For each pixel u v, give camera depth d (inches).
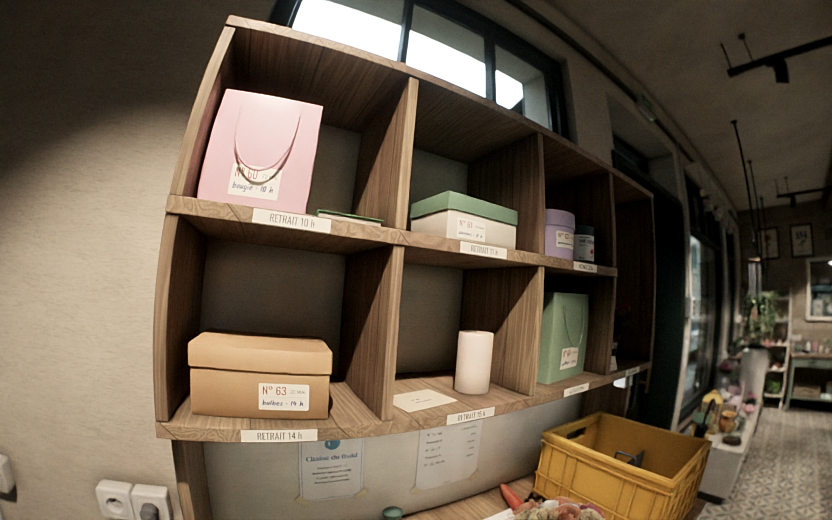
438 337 30.07
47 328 14.79
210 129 15.50
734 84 53.85
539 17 45.13
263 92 20.82
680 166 74.63
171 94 20.84
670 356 68.55
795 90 43.97
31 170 14.36
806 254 100.05
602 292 29.62
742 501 46.03
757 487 48.55
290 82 19.77
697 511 20.30
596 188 31.46
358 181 26.07
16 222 13.63
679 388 67.78
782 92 47.34
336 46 16.58
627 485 21.10
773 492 42.86
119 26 17.72
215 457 19.60
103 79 17.52
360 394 19.87
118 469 16.12
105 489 14.16
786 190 97.93
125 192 19.02
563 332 26.91
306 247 22.44
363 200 24.00
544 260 23.34
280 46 15.94
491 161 29.73
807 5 22.14
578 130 47.21
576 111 47.70
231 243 22.08
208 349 13.63
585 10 49.31
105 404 16.68
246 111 16.10
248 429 13.05
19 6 10.83
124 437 17.03
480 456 31.61
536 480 30.49
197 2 21.43
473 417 19.27
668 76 61.06
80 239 16.93
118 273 18.51
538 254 23.06
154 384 11.26
